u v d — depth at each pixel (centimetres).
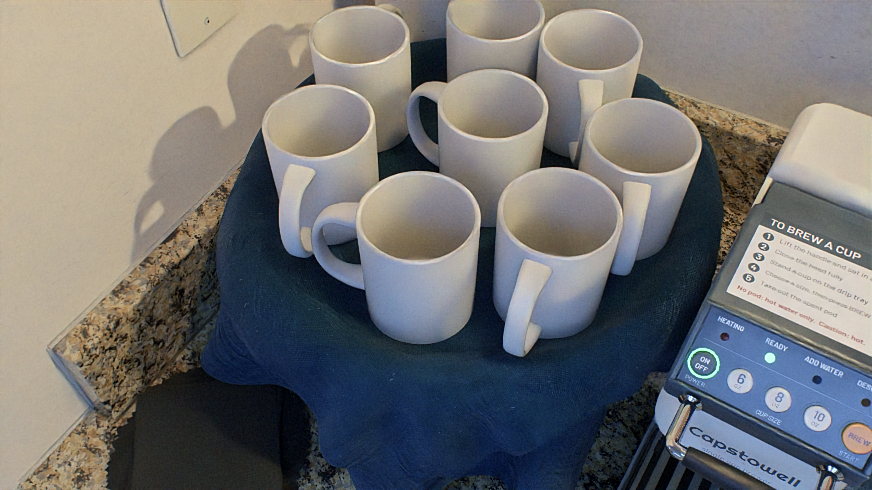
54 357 64.9
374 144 57.8
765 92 78.1
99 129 59.7
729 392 44.6
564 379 52.5
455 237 57.1
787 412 43.4
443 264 49.2
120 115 61.1
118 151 62.4
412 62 74.6
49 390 66.3
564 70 61.1
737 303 44.7
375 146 58.3
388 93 64.0
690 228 60.7
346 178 56.7
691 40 78.4
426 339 55.5
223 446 67.8
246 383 66.6
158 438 68.4
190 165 70.9
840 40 70.7
